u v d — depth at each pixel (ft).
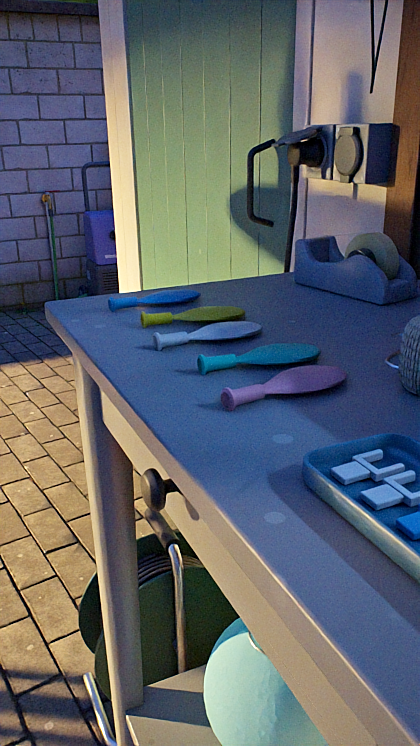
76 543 5.459
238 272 4.395
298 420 1.470
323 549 1.025
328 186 3.269
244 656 2.661
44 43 11.214
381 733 0.769
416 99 2.605
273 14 3.504
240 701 2.585
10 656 4.305
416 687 0.777
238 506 1.145
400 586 0.942
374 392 1.612
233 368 1.792
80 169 12.114
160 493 1.627
